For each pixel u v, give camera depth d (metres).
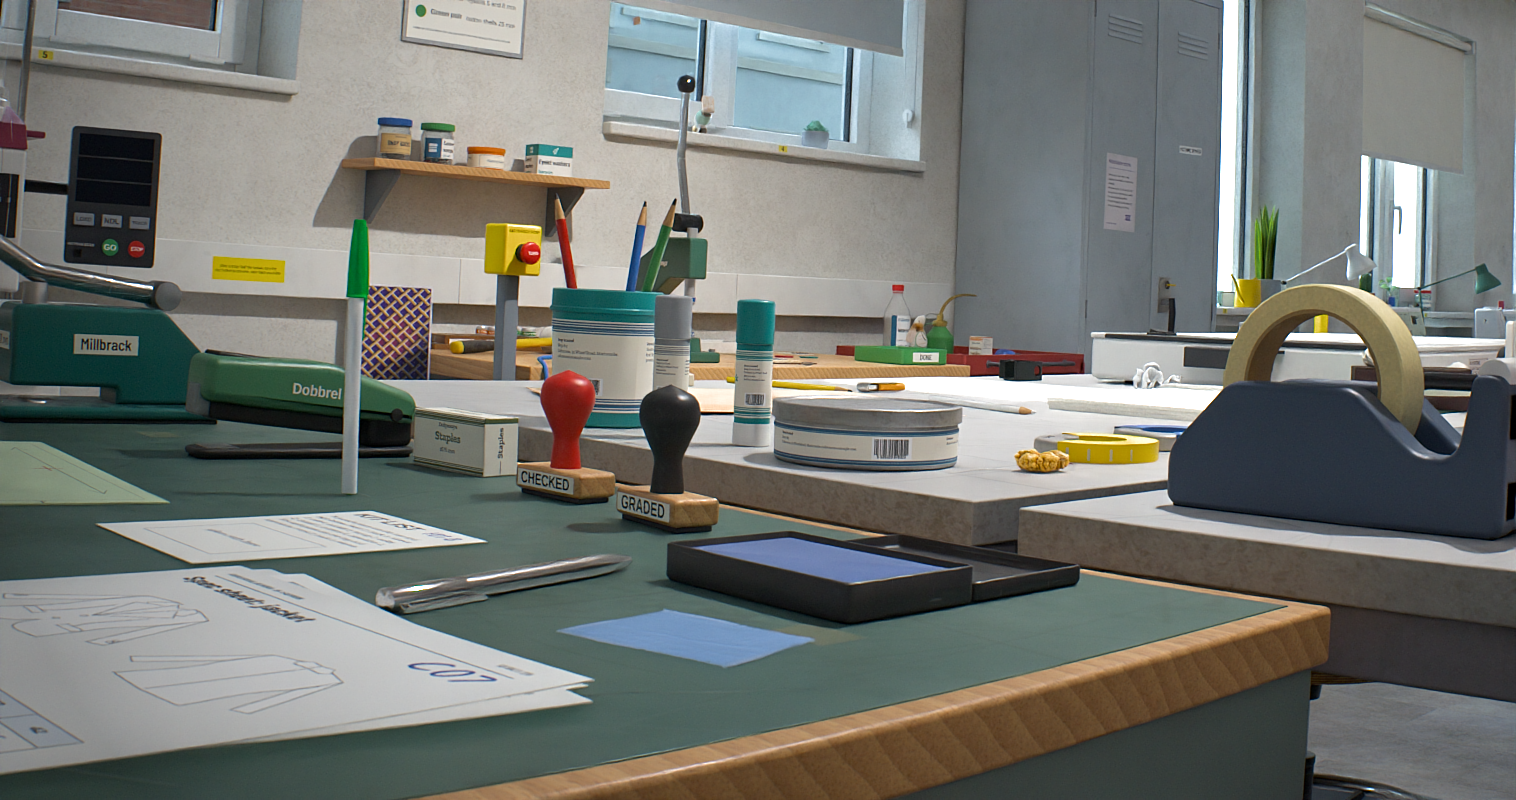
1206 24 4.889
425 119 3.419
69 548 0.600
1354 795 2.176
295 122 3.185
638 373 1.117
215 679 0.418
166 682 0.408
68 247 2.478
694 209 3.979
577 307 1.106
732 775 0.407
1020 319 4.502
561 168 3.560
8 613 0.461
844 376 3.413
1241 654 0.595
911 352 3.625
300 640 0.476
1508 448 0.701
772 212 4.173
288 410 0.962
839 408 0.929
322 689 0.422
